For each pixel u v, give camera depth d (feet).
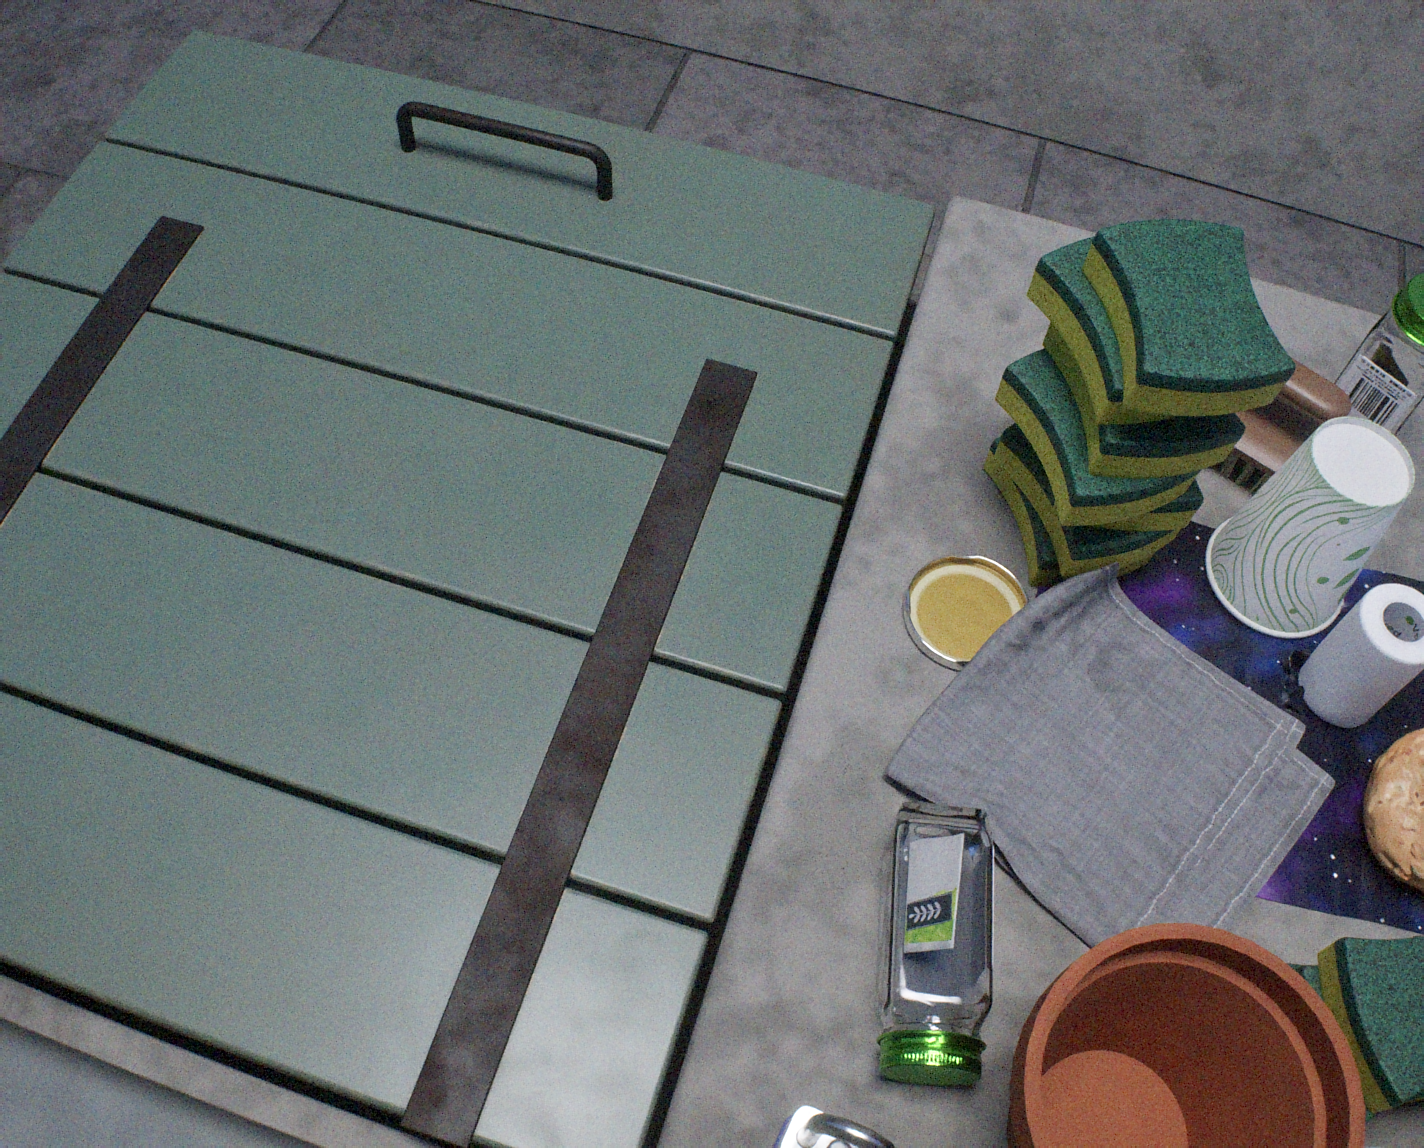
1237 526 2.255
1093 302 1.927
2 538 2.288
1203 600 2.309
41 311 2.554
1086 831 2.064
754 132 6.738
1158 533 2.167
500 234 2.734
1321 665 2.146
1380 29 5.752
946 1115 1.852
